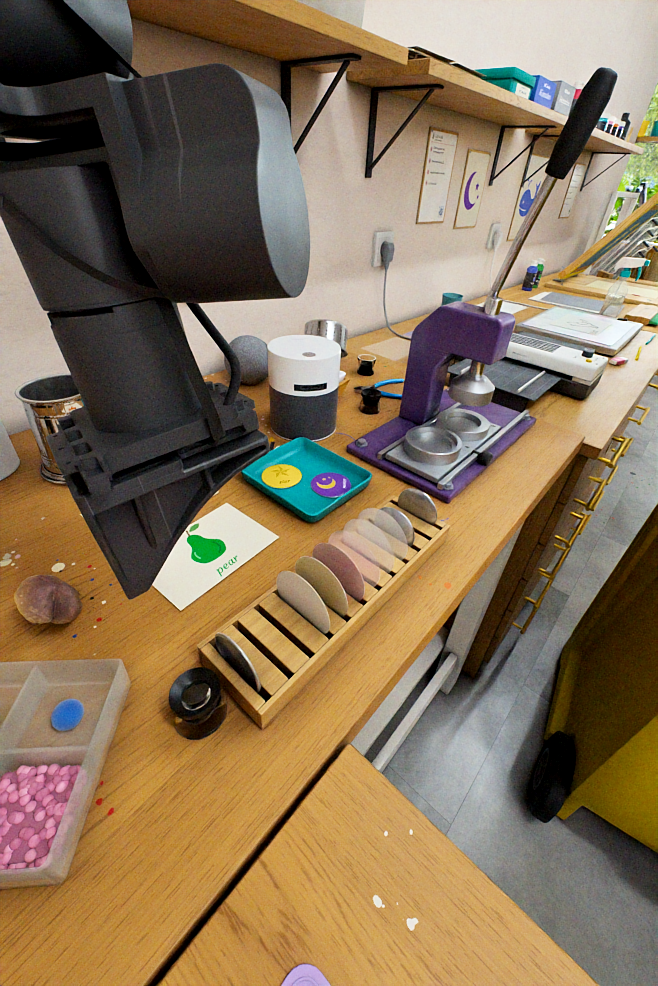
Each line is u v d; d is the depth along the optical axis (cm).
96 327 17.6
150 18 57.0
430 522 51.2
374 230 111.9
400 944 24.8
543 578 165.6
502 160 145.8
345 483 59.6
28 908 25.0
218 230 14.3
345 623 39.2
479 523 55.7
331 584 38.9
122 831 28.1
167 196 14.2
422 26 95.5
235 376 22.0
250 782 30.8
